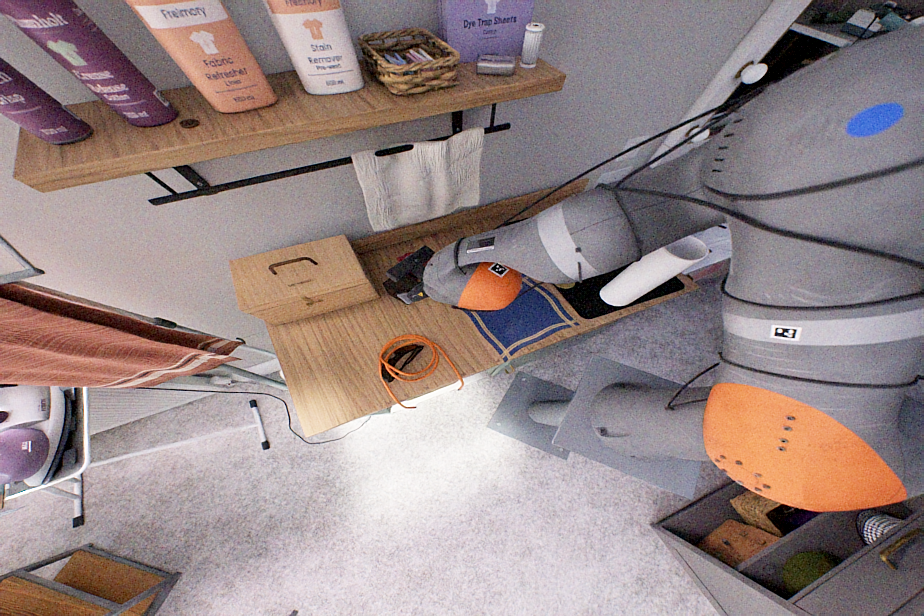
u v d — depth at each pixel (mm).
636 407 564
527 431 1429
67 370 520
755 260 234
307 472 1344
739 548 1039
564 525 1258
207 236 645
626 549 1220
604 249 305
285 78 419
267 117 369
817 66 170
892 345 226
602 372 733
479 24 408
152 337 588
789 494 288
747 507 1140
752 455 300
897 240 180
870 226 177
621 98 718
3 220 474
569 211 309
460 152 533
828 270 208
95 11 323
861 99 150
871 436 247
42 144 337
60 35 268
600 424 644
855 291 213
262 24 379
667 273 589
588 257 317
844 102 154
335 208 705
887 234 178
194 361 684
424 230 873
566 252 322
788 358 267
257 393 1378
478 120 627
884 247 185
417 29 418
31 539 1215
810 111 164
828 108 158
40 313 394
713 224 304
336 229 772
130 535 1225
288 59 420
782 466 281
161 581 1103
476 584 1162
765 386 287
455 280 439
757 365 291
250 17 369
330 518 1261
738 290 273
